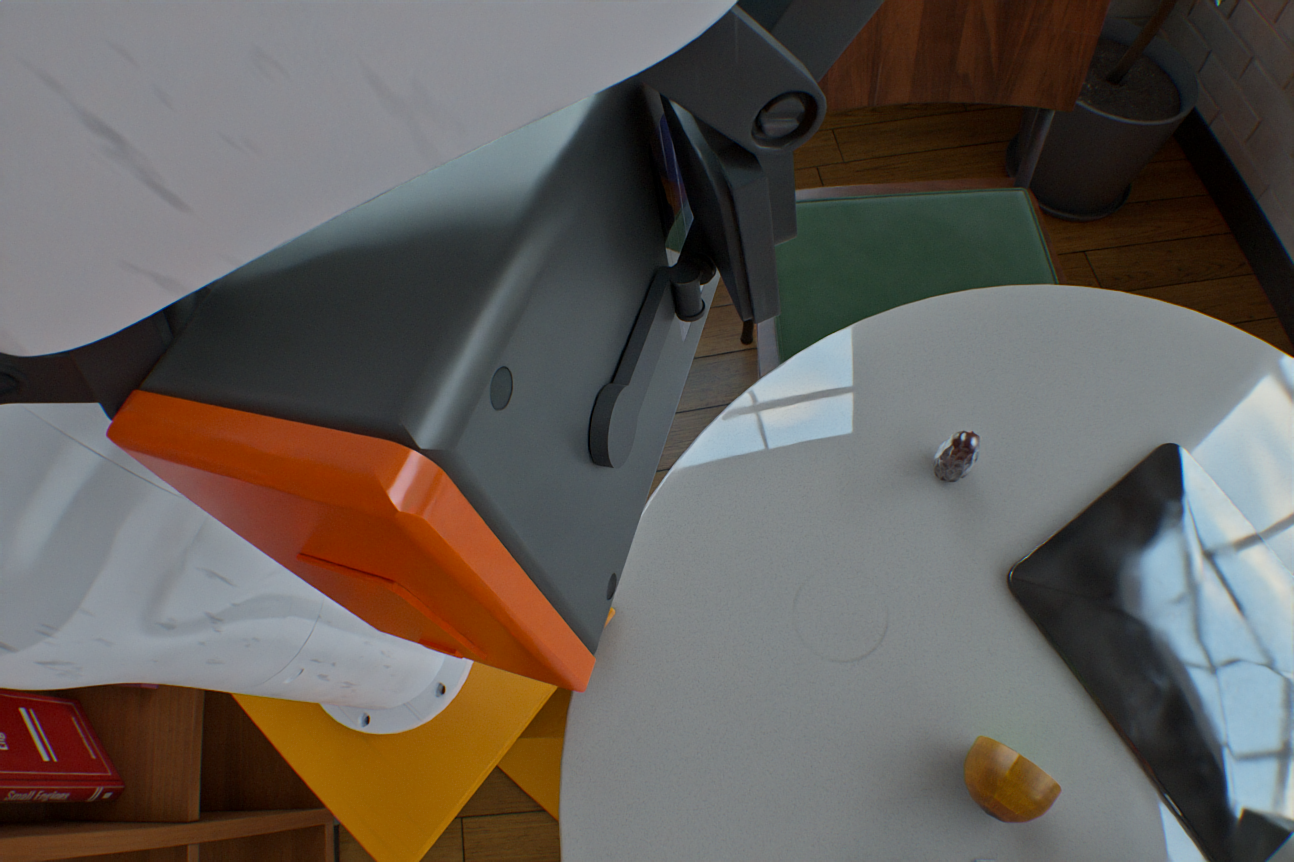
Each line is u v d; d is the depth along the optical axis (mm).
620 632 456
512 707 423
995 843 376
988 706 407
